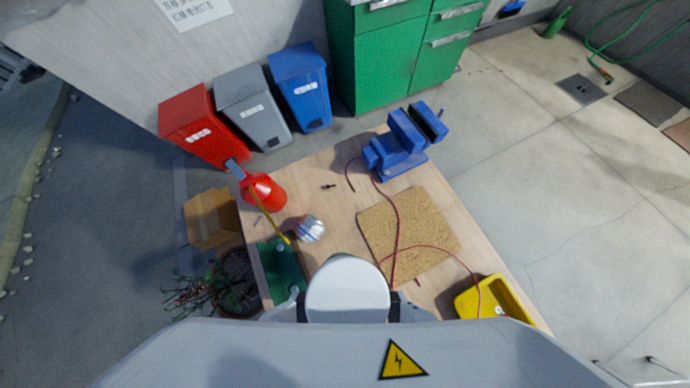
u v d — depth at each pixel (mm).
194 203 1168
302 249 372
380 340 74
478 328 78
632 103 1483
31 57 704
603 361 848
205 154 1218
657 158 1265
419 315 102
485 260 337
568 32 1940
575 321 932
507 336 72
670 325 872
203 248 1262
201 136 1086
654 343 850
